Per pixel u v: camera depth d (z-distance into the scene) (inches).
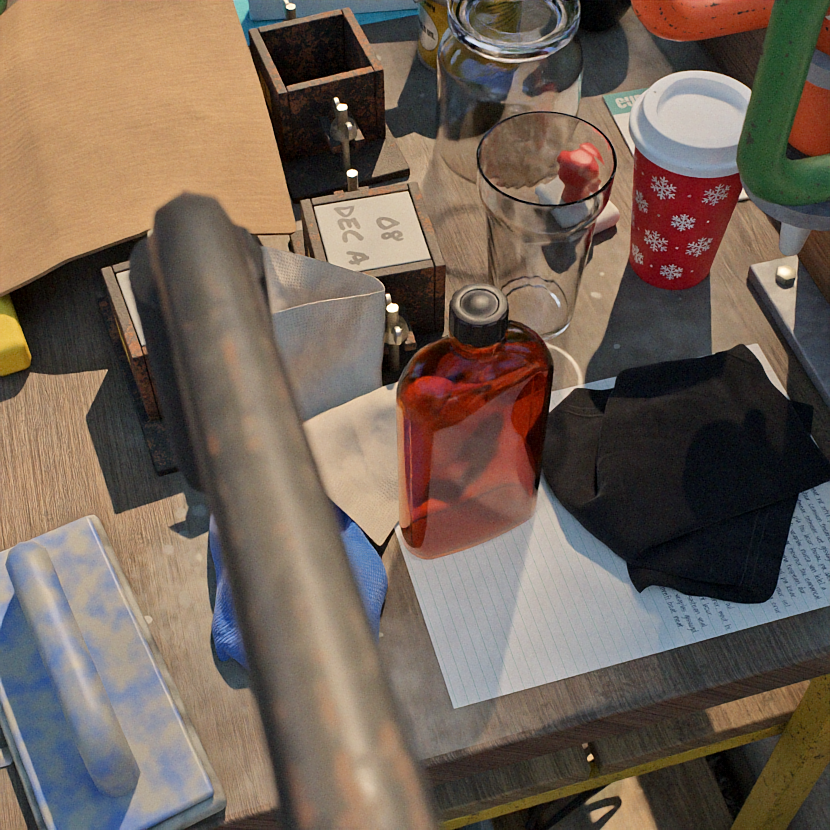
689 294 38.44
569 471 34.02
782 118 22.00
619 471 33.11
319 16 41.65
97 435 35.38
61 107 38.92
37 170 37.89
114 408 35.94
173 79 39.46
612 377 36.50
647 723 31.51
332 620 7.24
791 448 34.66
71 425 35.59
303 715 6.77
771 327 37.65
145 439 35.00
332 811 6.32
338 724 6.64
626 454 33.50
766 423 34.90
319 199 36.55
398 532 33.43
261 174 38.51
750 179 23.27
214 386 8.96
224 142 38.47
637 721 31.21
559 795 45.39
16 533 33.49
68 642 28.40
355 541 32.27
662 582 32.00
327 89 39.85
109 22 41.00
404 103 43.74
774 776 48.24
